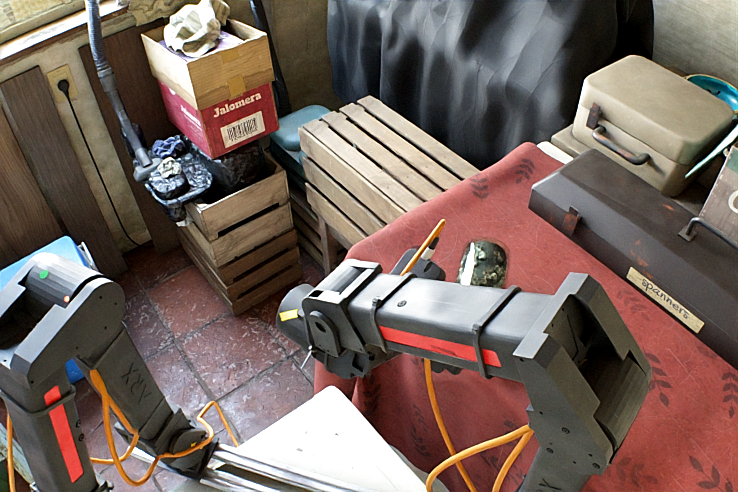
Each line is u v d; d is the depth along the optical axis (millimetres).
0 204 1729
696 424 745
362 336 515
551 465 441
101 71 1641
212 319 2039
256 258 1934
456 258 965
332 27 1805
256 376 1883
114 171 2012
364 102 1640
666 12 1686
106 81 1655
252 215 1859
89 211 1959
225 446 766
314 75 2362
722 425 741
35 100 1628
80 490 508
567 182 964
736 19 1496
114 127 1855
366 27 1649
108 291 462
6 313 452
